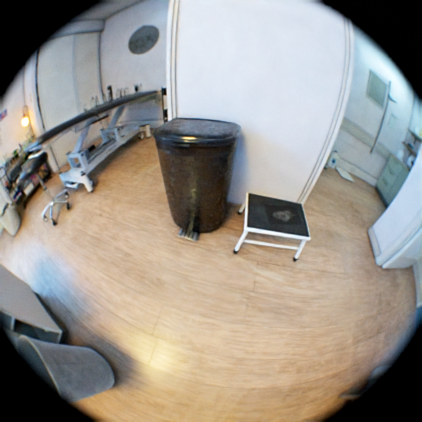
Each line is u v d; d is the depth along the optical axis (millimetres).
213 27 325
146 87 1783
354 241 955
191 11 236
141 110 2126
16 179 808
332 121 523
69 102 1231
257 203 867
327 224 1079
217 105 677
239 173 963
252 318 649
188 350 527
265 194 1024
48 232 859
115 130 1462
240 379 410
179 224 979
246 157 867
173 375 417
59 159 1534
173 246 919
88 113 845
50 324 306
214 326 622
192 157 570
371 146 1324
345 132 1461
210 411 253
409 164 716
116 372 354
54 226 912
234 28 315
